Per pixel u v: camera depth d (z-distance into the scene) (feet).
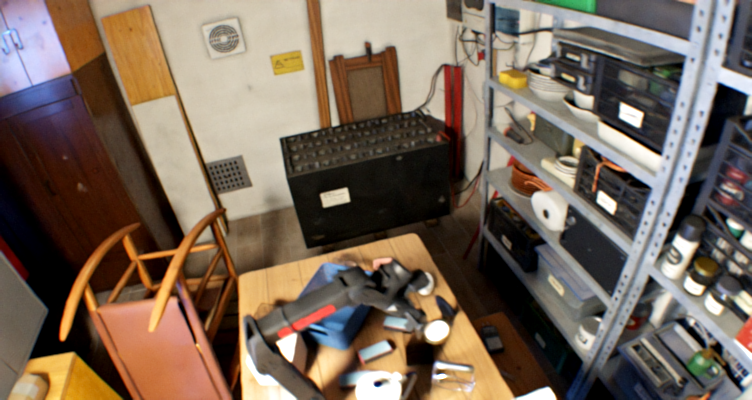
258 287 4.960
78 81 6.137
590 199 4.424
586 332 4.858
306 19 8.265
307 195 8.190
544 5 3.978
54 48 5.602
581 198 4.461
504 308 7.221
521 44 6.495
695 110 2.600
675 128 2.838
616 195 3.870
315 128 9.777
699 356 3.613
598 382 5.676
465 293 7.656
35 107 6.019
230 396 5.046
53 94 6.007
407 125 9.226
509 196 6.106
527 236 6.034
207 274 5.291
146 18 7.317
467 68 9.088
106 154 6.882
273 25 8.166
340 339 3.919
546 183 5.371
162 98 8.148
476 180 10.370
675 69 3.208
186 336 4.701
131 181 7.704
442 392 3.526
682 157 2.842
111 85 7.553
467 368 3.016
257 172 10.053
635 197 3.600
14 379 3.958
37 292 6.070
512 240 6.536
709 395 3.441
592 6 3.412
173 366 4.826
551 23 5.767
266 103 9.116
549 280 5.737
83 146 6.694
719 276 3.183
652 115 3.176
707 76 2.407
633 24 2.979
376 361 3.900
